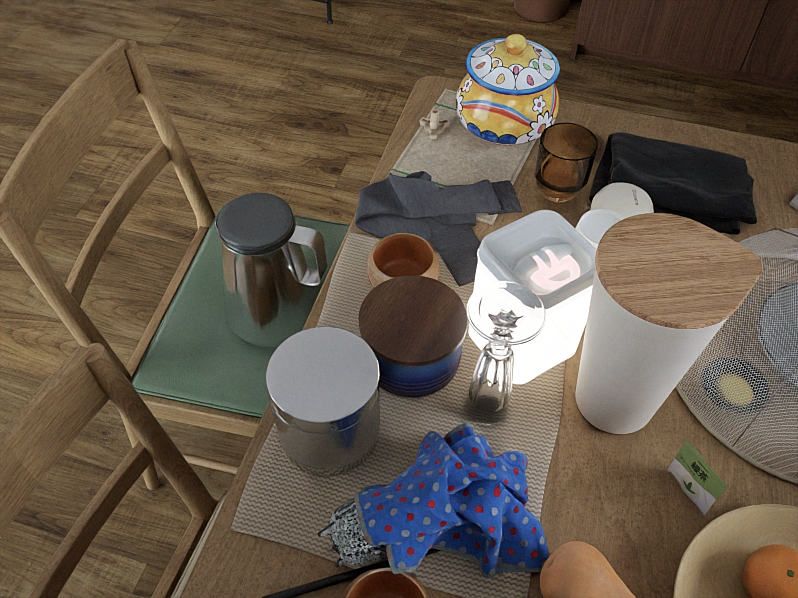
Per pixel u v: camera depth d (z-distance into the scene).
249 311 1.141
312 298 1.195
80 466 1.571
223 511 0.786
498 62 1.048
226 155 2.157
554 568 0.699
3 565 1.446
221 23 2.560
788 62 2.236
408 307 0.851
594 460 0.825
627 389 0.753
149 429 0.920
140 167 1.263
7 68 2.397
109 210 1.202
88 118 1.127
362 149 2.178
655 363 0.702
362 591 0.720
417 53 2.465
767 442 0.840
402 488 0.728
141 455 0.950
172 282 1.358
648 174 1.061
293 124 2.243
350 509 0.731
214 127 2.231
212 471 1.567
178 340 1.234
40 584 0.847
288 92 2.335
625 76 2.400
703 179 1.071
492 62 1.053
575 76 2.397
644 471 0.818
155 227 1.985
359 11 2.612
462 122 1.115
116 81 1.167
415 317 0.843
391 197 1.064
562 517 0.785
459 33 2.536
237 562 0.754
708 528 0.745
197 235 1.428
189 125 2.236
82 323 1.093
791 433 0.847
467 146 1.133
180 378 1.191
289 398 0.731
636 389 0.749
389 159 1.117
